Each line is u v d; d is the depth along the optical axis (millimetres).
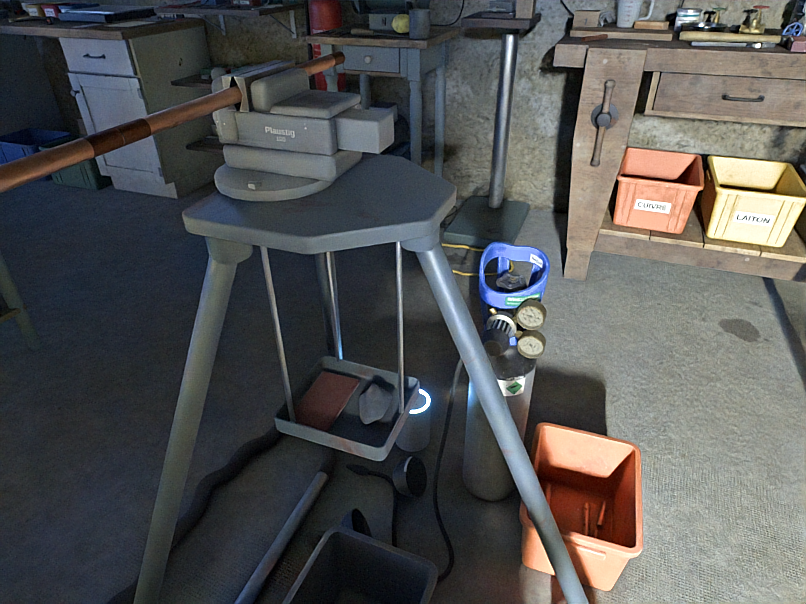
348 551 1098
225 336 1930
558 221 2710
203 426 1566
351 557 1104
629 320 1987
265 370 1772
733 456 1454
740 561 1206
